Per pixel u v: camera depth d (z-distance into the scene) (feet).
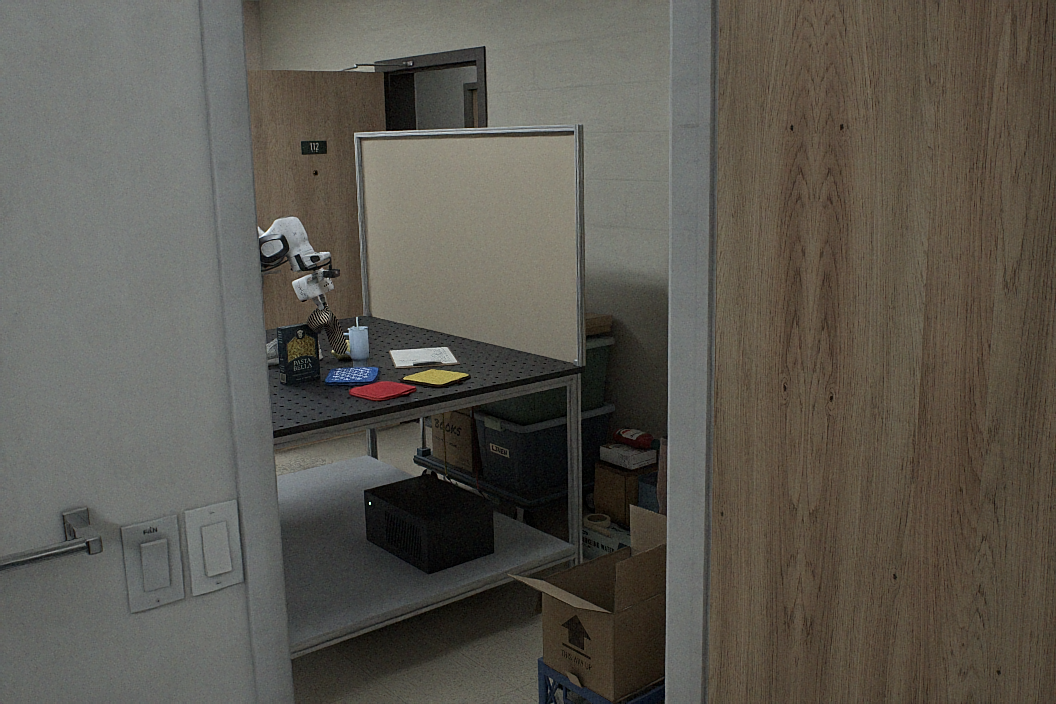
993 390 4.754
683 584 6.874
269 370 11.690
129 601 4.091
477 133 12.518
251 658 4.495
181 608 4.253
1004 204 4.585
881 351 5.221
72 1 3.645
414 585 10.961
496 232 12.508
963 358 4.856
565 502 15.529
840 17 5.135
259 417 4.310
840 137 5.239
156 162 3.924
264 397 4.317
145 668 4.188
